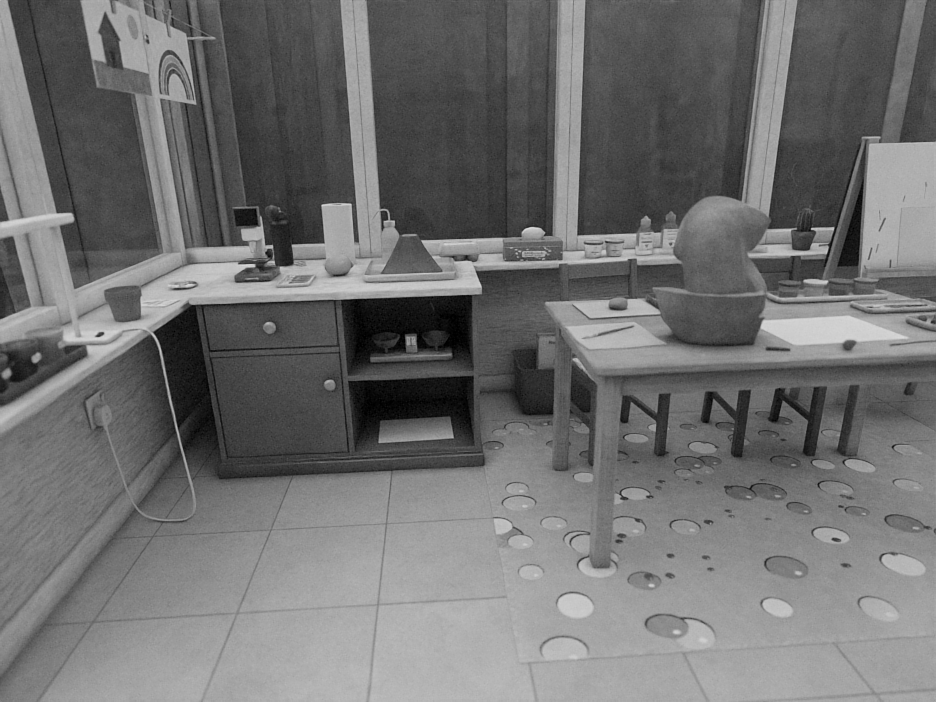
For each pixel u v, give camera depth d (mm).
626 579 1519
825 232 2613
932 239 2067
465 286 1883
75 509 1591
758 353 1412
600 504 1499
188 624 1410
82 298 1736
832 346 1447
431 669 1273
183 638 1370
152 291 2011
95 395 1691
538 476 1998
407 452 2056
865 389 1999
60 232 1642
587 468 2040
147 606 1469
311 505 1869
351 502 1879
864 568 1537
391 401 2445
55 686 1254
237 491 1955
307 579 1548
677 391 1423
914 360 1392
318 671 1275
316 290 1878
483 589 1498
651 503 1834
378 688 1231
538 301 2590
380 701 1202
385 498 1896
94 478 1684
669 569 1551
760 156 2493
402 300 2321
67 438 1569
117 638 1374
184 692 1233
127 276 1998
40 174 1567
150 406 2031
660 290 1468
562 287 2134
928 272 2060
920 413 2385
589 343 1502
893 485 1898
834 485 1905
